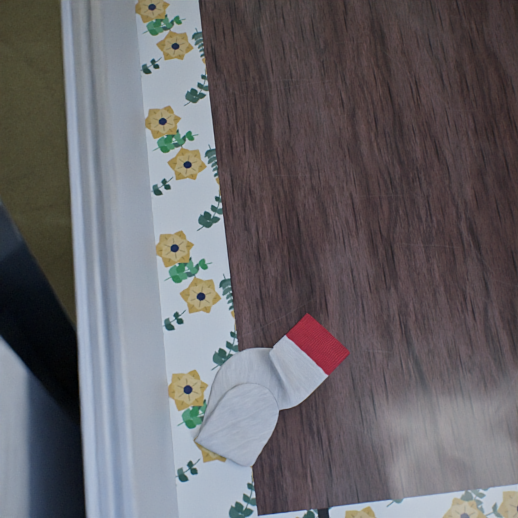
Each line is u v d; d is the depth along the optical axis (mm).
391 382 1181
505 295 1221
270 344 1199
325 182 1280
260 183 1280
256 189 1277
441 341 1199
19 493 533
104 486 521
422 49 1354
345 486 1136
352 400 1173
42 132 2214
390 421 1163
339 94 1329
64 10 633
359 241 1249
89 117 608
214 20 1374
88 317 556
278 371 1159
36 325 758
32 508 562
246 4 1383
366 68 1344
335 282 1229
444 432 1158
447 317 1211
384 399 1173
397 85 1333
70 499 685
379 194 1273
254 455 1135
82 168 590
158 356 1083
